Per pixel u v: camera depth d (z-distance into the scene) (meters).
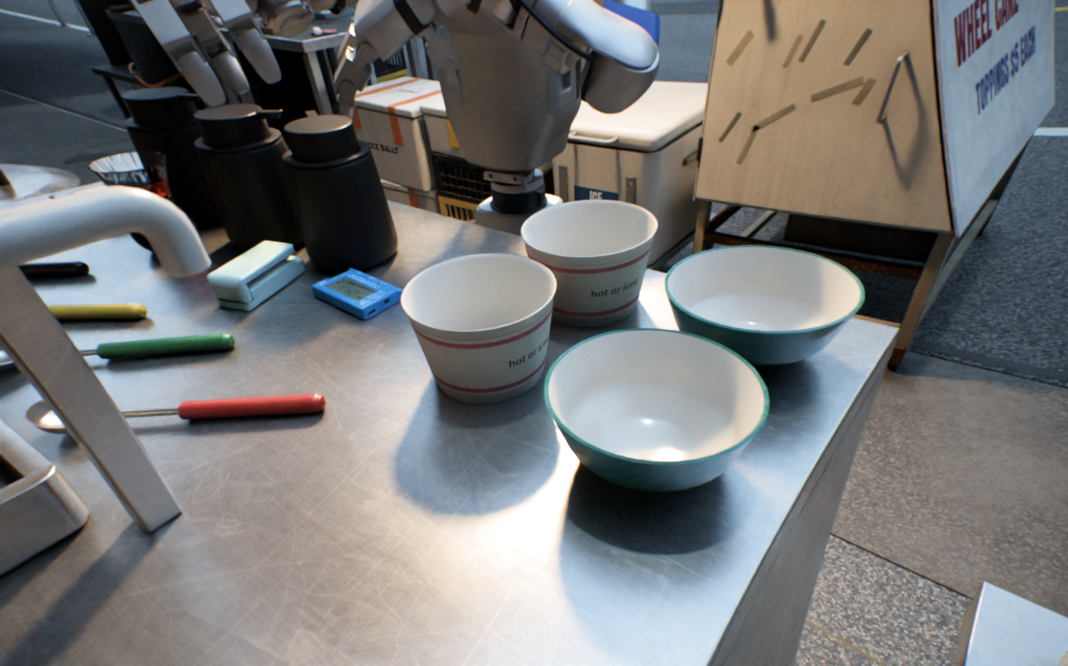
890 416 1.607
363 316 0.560
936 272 1.559
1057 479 1.430
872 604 1.213
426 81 2.569
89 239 0.134
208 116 0.637
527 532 0.352
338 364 0.508
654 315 0.528
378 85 2.564
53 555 0.377
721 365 0.386
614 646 0.297
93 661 0.321
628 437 0.398
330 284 0.600
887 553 1.296
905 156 1.456
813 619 1.193
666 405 0.410
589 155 1.798
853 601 1.218
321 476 0.404
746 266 0.496
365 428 0.439
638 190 1.757
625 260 0.478
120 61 3.687
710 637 0.298
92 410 0.333
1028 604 0.520
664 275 0.584
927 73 1.368
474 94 0.849
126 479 0.358
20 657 0.329
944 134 1.404
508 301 0.499
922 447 1.518
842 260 1.670
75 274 0.675
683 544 0.338
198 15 0.647
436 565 0.340
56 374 0.316
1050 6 1.953
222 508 0.390
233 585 0.344
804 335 0.396
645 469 0.316
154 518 0.379
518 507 0.367
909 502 1.393
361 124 2.455
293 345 0.537
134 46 3.273
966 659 0.488
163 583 0.351
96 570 0.364
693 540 0.340
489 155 0.899
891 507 1.384
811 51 1.464
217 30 0.670
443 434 0.426
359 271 0.619
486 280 0.494
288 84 3.559
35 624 0.342
